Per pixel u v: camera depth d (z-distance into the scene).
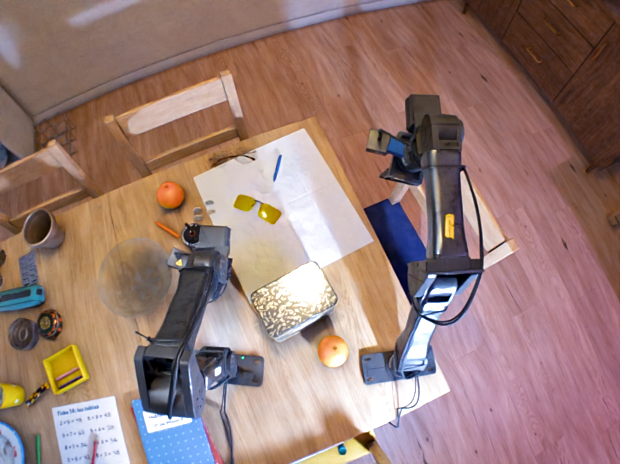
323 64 2.207
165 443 0.818
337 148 1.994
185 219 1.035
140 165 1.176
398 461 1.468
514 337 1.656
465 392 1.571
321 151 1.116
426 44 2.299
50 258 0.986
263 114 2.066
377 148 0.702
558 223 1.867
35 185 1.903
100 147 1.989
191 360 0.501
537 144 2.044
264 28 2.223
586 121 1.791
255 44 2.266
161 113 1.048
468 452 1.475
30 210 1.125
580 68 1.679
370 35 2.312
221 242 0.753
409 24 2.367
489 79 2.210
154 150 1.980
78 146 1.993
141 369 0.493
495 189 1.928
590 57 1.585
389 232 1.324
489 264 0.957
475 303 1.714
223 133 1.235
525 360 1.617
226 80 1.046
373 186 1.918
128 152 1.106
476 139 2.038
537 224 1.862
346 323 0.944
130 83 2.156
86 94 2.058
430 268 0.547
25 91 1.806
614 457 1.431
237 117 1.191
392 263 1.285
